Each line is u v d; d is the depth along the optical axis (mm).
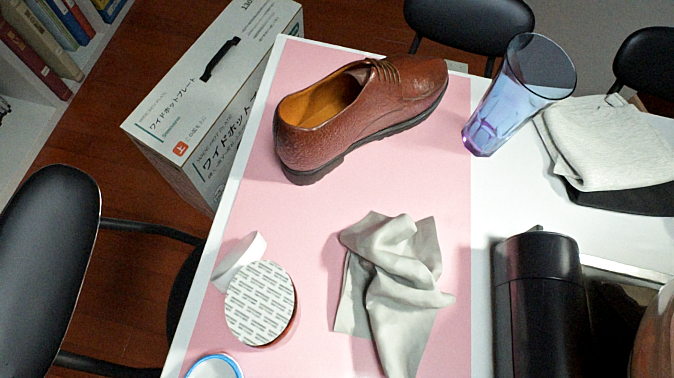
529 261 341
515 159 474
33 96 1218
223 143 898
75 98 1321
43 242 441
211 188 931
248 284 292
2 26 1009
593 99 523
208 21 1533
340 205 428
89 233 493
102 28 1406
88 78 1365
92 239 498
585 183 426
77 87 1332
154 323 1003
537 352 305
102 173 1195
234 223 411
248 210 419
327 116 446
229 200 426
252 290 290
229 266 331
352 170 450
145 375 545
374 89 372
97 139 1251
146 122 809
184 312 369
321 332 365
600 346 331
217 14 1555
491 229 428
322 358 355
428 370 355
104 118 1290
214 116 827
